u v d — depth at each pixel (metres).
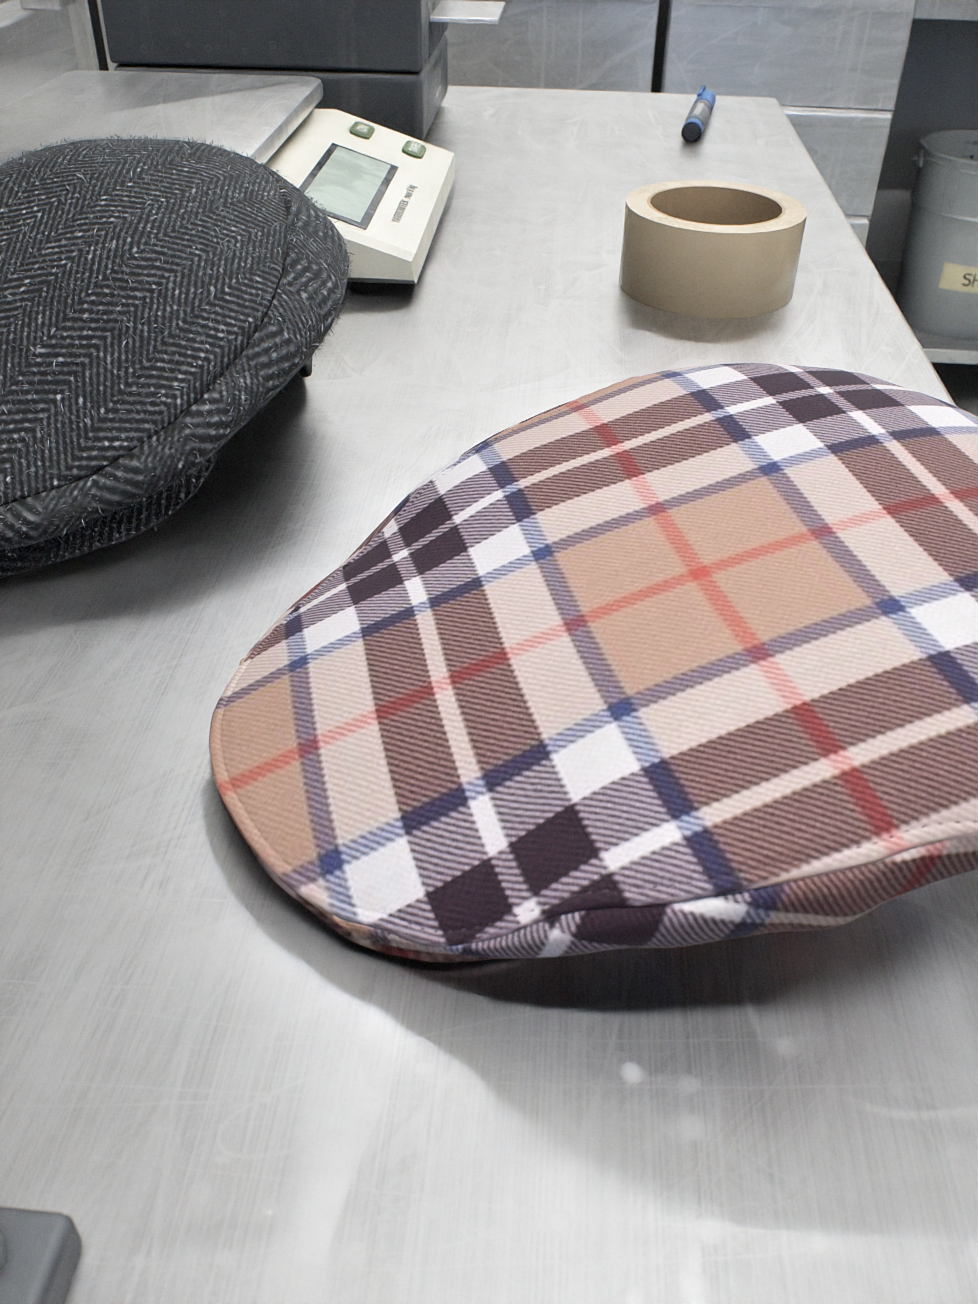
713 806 0.261
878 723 0.263
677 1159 0.248
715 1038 0.273
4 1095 0.258
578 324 0.631
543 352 0.599
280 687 0.338
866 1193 0.243
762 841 0.254
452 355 0.594
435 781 0.296
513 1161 0.248
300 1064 0.265
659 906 0.254
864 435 0.347
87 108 0.706
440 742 0.302
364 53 0.873
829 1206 0.240
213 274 0.433
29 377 0.410
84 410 0.411
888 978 0.287
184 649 0.391
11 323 0.417
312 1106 0.257
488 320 0.633
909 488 0.322
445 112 1.033
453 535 0.369
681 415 0.376
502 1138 0.252
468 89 1.113
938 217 2.384
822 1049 0.271
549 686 0.302
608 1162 0.248
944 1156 0.250
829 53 2.121
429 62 0.930
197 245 0.435
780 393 0.376
